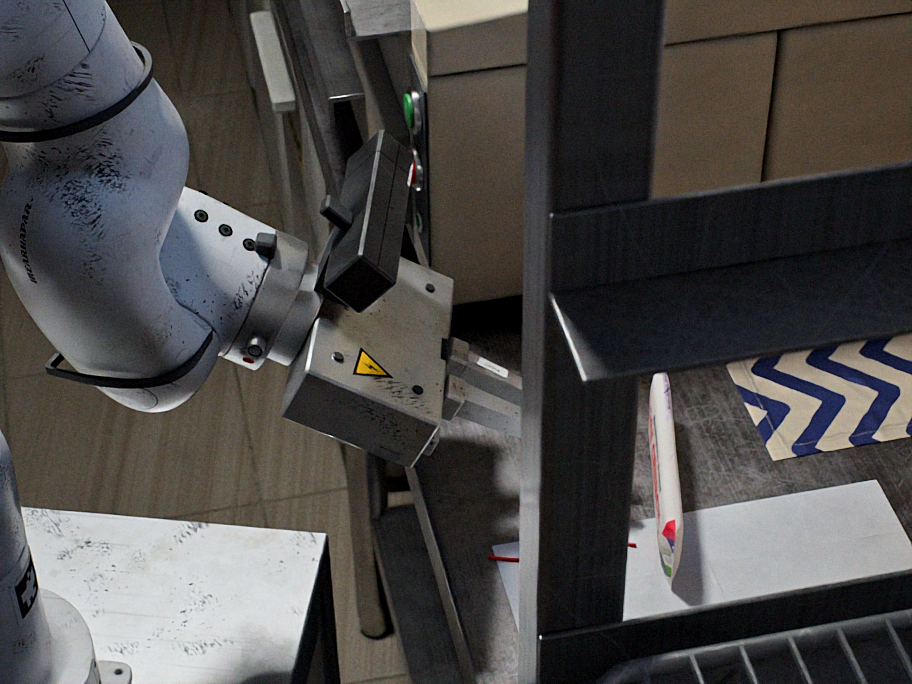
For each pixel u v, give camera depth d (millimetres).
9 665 1022
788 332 419
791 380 1200
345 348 1023
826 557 1088
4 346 2534
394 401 1010
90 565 1222
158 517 2295
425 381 1035
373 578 2074
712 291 430
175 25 3130
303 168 2058
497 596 1069
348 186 1034
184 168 957
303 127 1984
